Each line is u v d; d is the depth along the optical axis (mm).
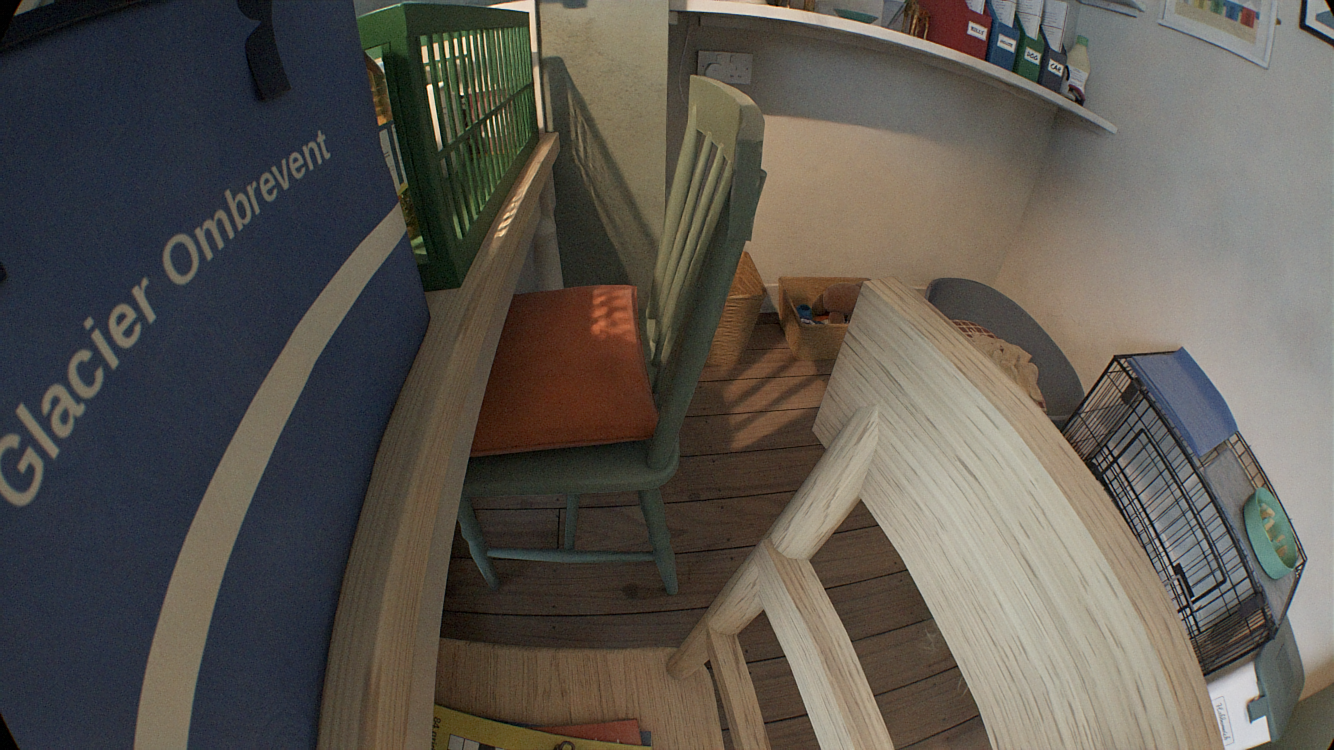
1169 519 729
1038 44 689
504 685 380
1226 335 546
